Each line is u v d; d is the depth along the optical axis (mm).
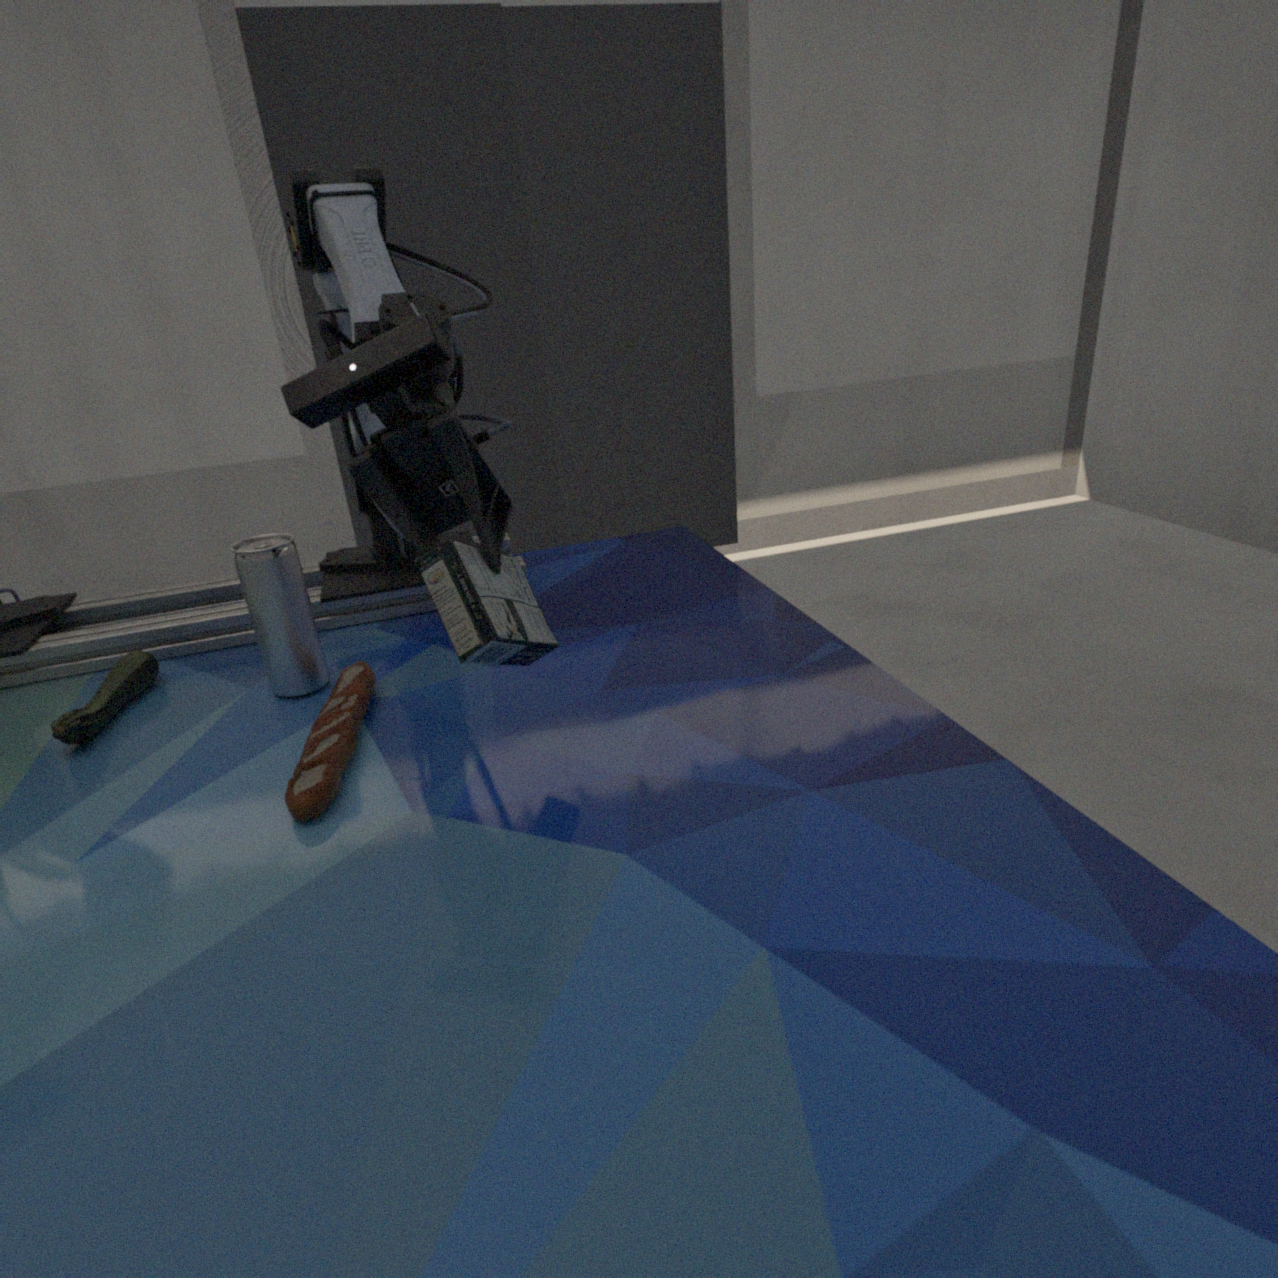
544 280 3272
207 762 731
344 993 476
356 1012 463
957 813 580
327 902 549
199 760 735
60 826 657
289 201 848
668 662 839
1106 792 2065
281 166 2873
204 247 2954
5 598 3203
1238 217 3314
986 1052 408
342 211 803
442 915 528
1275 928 1629
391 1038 445
